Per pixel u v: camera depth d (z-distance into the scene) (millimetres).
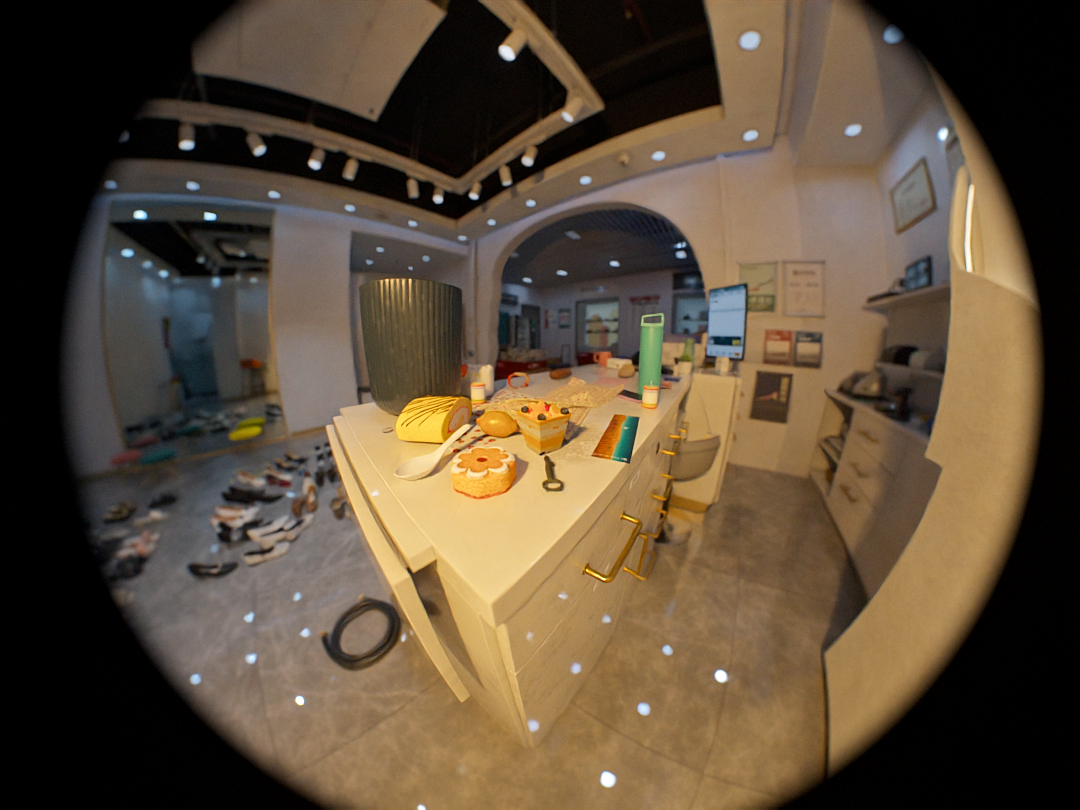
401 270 4281
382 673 438
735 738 234
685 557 974
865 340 1109
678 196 1802
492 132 2184
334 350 2446
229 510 834
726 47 569
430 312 470
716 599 722
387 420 485
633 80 1451
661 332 685
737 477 1606
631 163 1696
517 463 331
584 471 310
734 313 1196
